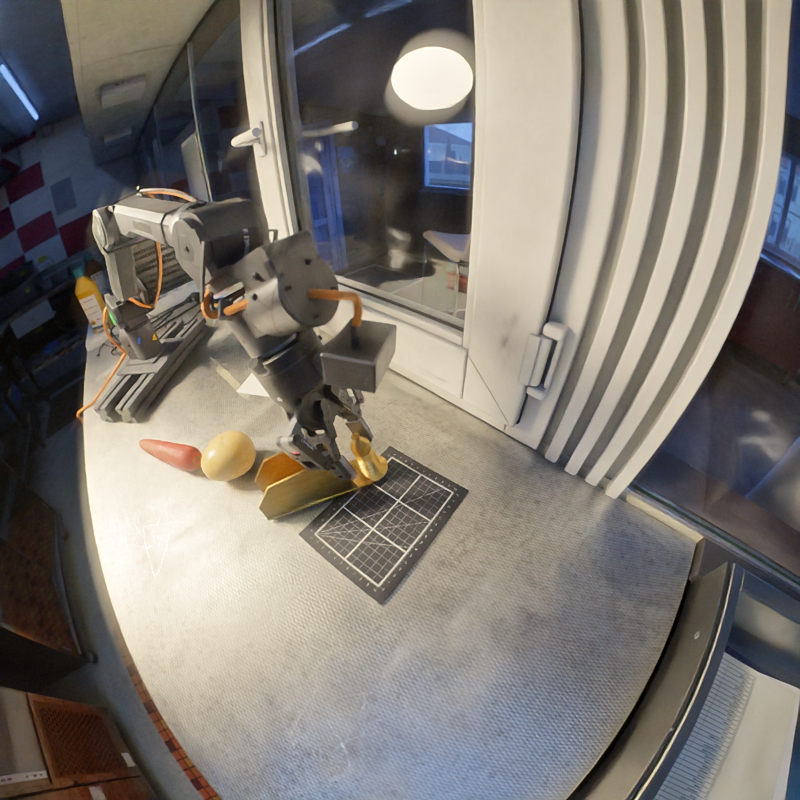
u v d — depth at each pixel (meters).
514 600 0.277
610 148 0.189
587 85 0.167
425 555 0.327
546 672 0.211
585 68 0.157
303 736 0.171
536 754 0.142
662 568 0.268
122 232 0.297
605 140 0.187
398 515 0.366
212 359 0.661
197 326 0.717
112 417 0.499
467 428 0.476
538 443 0.421
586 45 0.141
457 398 0.502
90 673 0.498
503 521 0.353
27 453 1.115
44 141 1.136
